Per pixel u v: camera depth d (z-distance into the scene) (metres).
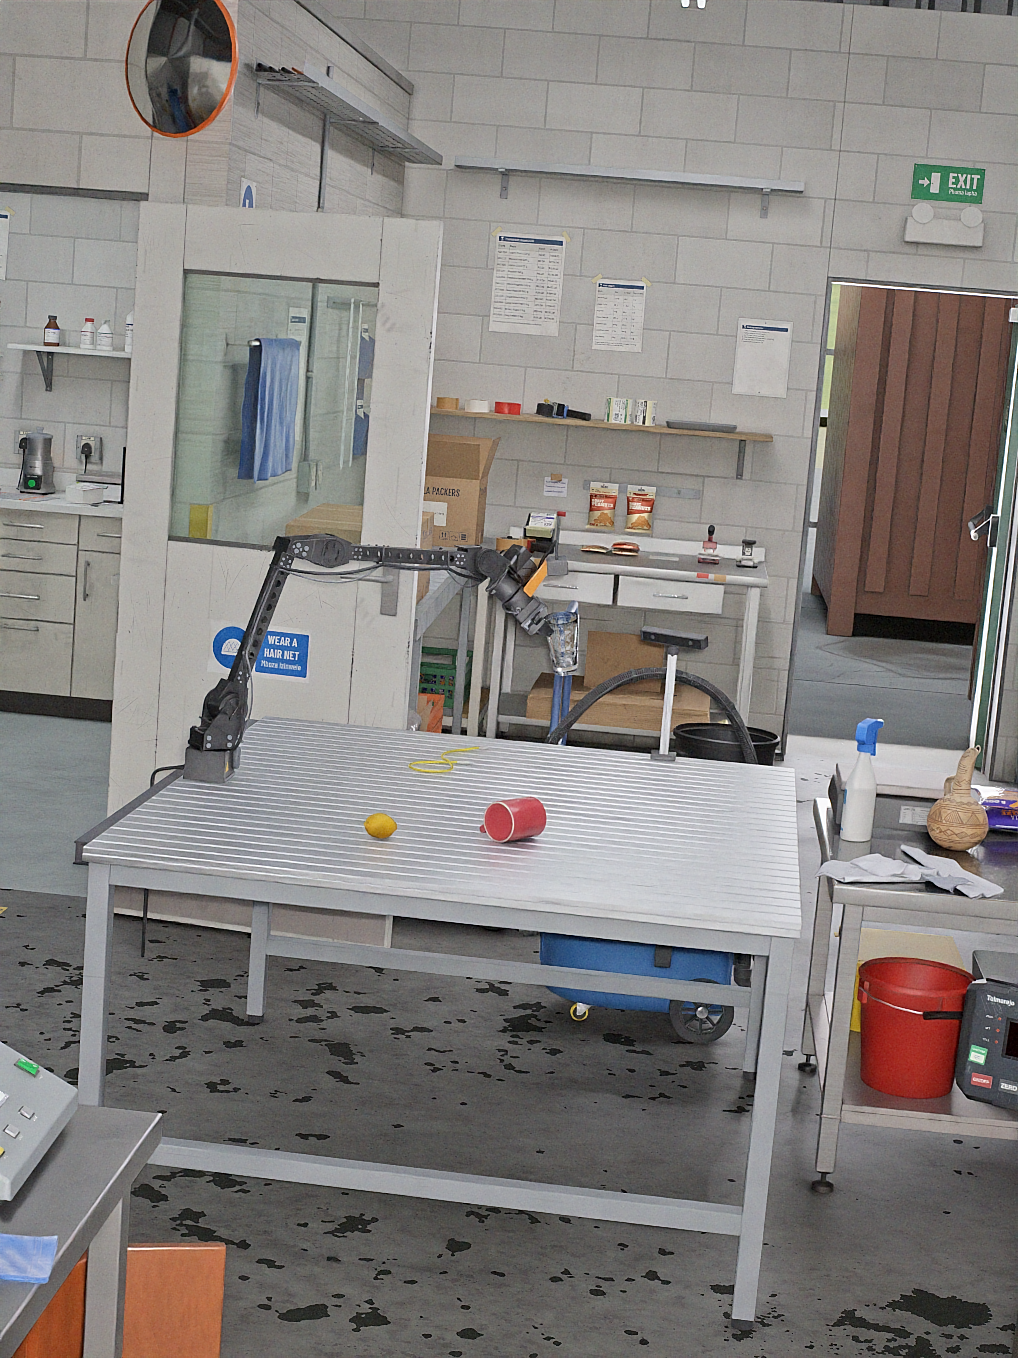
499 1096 5.162
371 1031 5.559
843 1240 4.475
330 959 5.502
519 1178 4.671
